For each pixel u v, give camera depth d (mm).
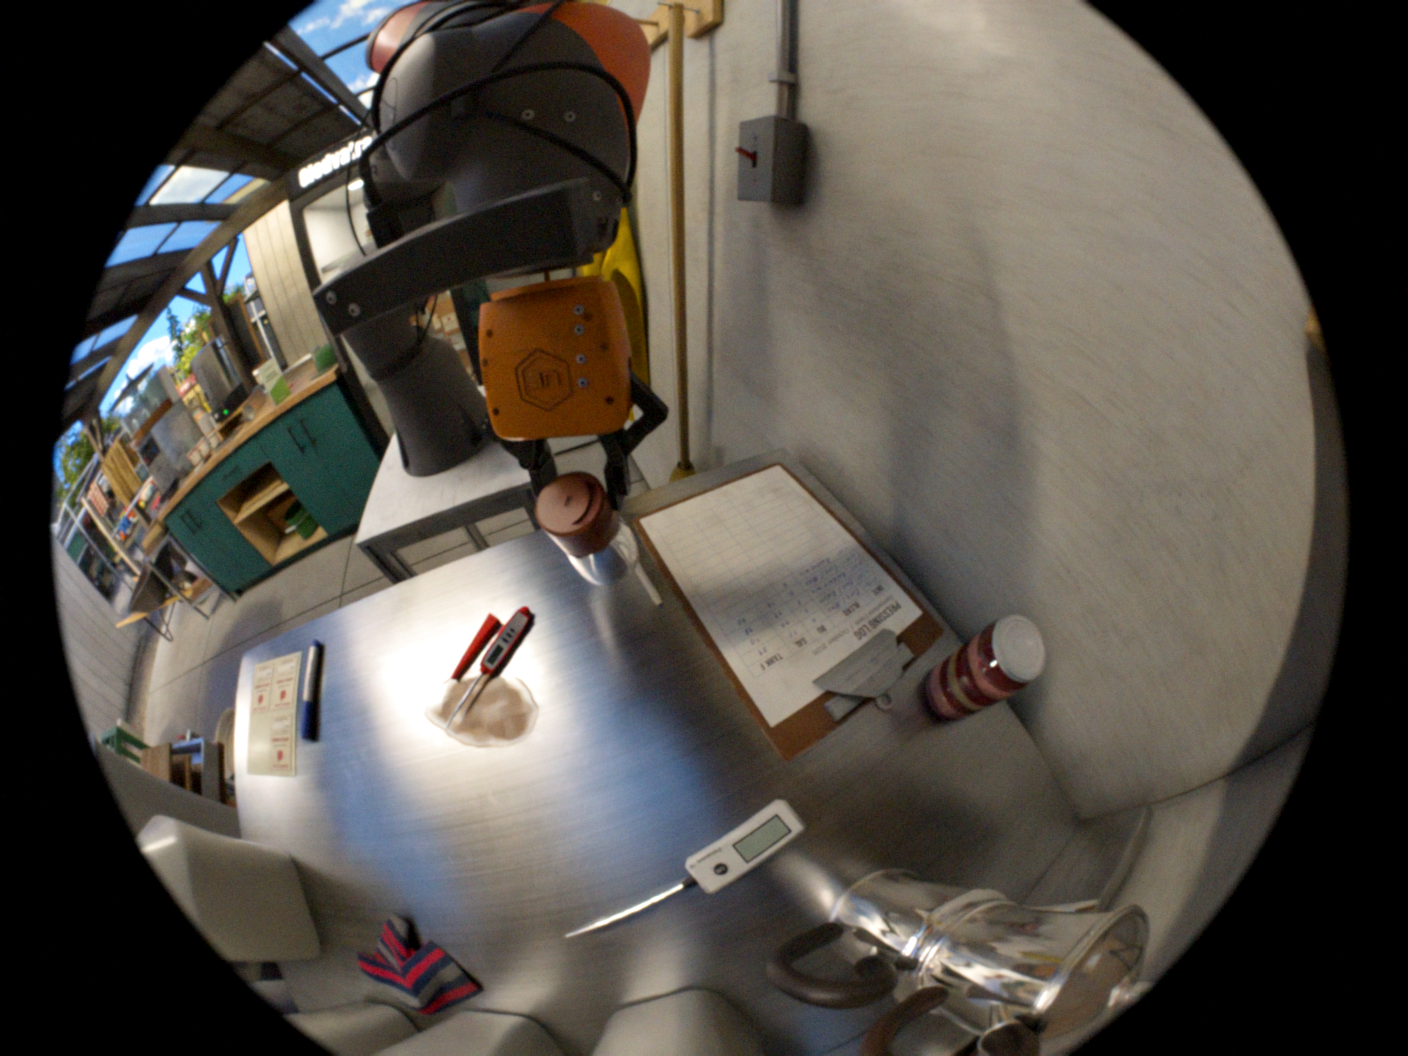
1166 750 96
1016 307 192
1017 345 207
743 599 372
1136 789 116
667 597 377
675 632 351
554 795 242
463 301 1153
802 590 378
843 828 222
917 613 353
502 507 577
